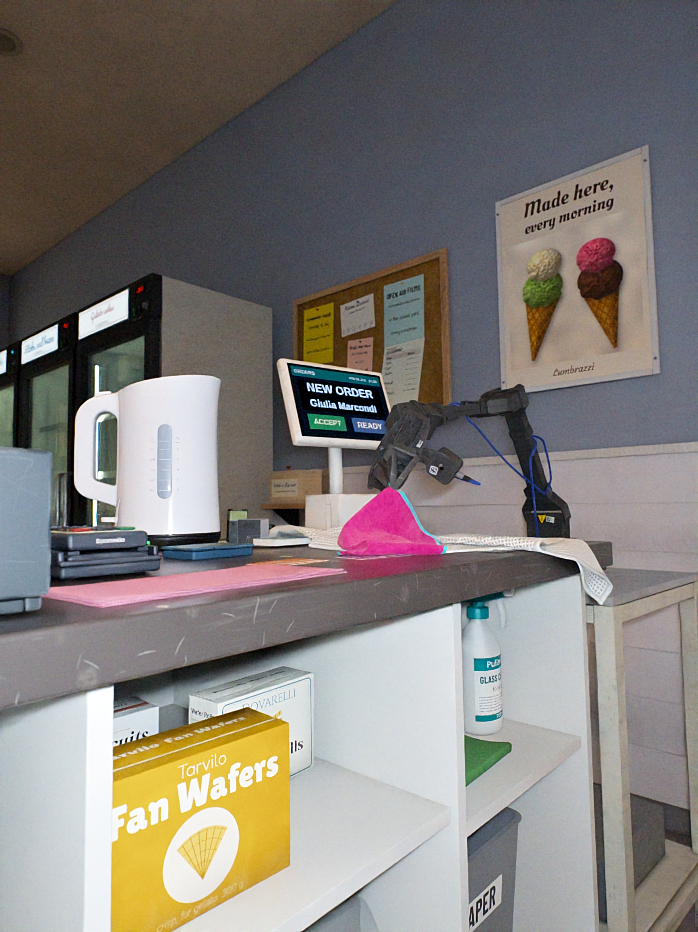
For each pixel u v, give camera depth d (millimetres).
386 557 763
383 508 879
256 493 2964
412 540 912
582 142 2092
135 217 4185
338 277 2850
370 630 809
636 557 1910
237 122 3439
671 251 1886
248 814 571
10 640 326
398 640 778
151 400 902
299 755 808
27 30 2811
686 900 1196
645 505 1899
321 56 2995
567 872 1009
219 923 521
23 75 3101
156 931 501
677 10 1905
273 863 588
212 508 940
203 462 930
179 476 901
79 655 353
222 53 2971
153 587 489
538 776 884
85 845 393
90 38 2864
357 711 818
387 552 781
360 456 2709
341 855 620
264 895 558
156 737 575
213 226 3553
